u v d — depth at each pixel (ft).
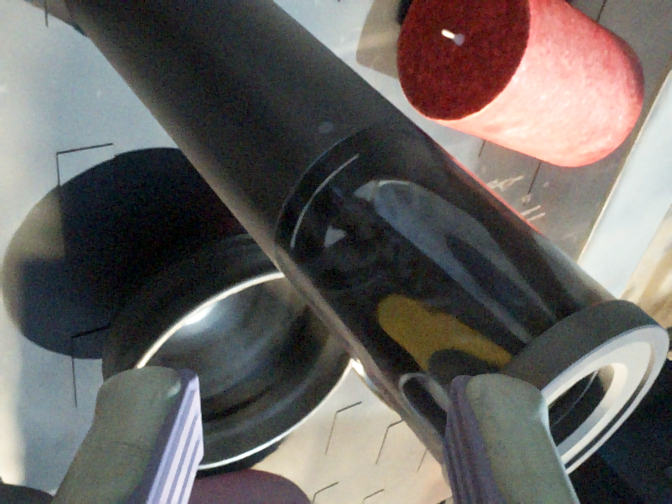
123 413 0.343
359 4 1.114
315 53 0.664
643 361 0.532
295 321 1.263
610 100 1.217
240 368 1.285
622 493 2.876
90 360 1.261
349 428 1.931
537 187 1.705
